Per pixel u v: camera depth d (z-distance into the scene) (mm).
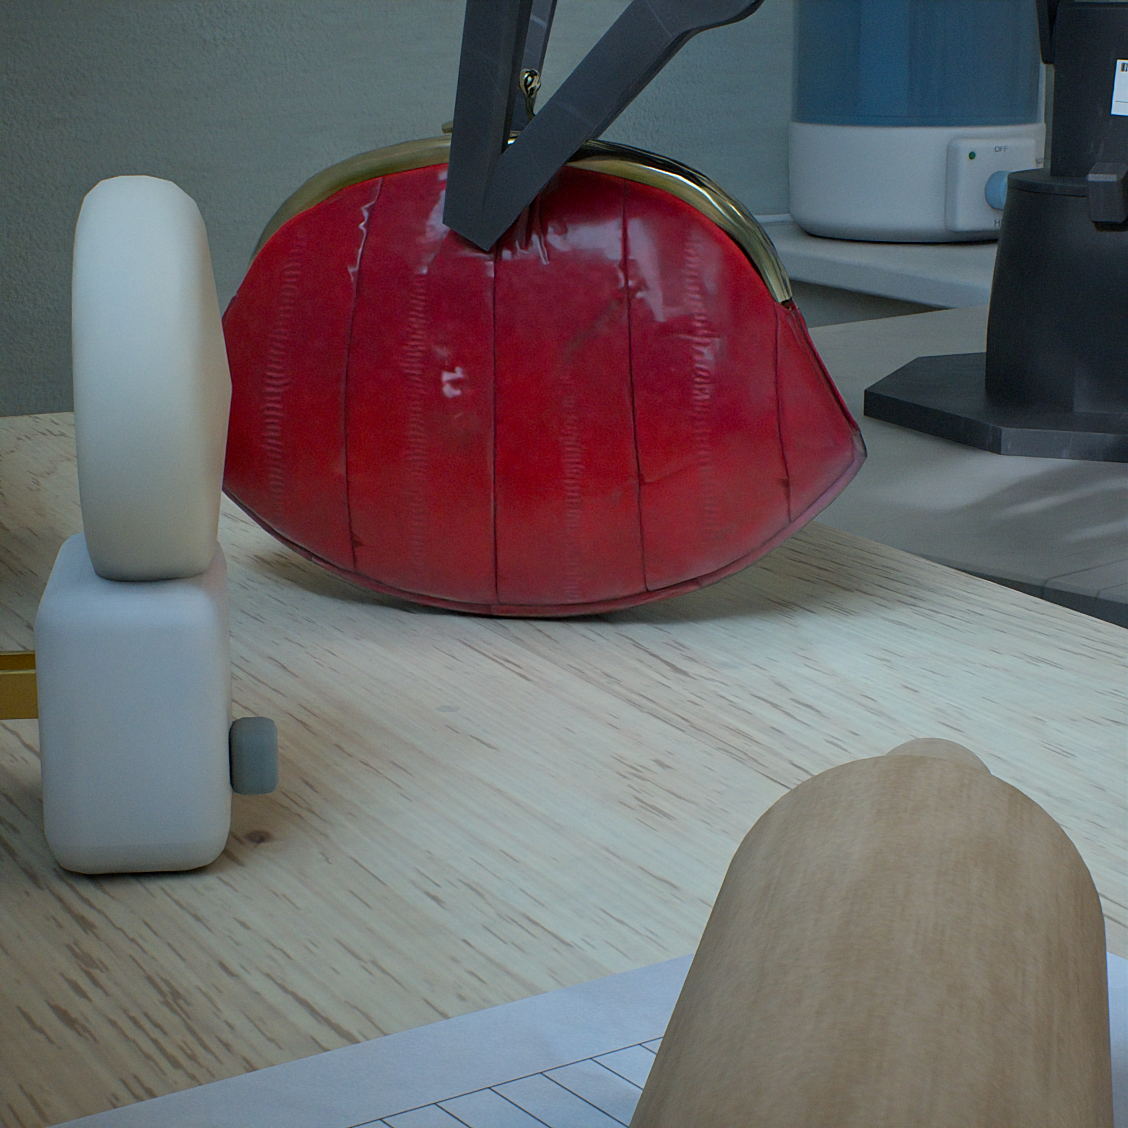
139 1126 274
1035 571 643
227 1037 298
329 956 323
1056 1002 218
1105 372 823
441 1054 293
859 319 1572
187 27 1583
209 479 340
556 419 472
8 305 1569
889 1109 182
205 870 355
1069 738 416
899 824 244
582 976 316
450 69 1669
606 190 470
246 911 339
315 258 484
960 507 722
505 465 477
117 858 348
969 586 521
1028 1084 197
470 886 348
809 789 264
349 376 482
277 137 1625
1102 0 1892
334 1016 304
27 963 321
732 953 224
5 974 317
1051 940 231
